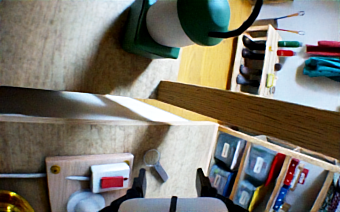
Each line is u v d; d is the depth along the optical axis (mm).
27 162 193
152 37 238
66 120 235
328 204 929
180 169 384
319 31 1350
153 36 233
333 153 119
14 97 337
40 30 203
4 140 170
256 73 1814
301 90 1530
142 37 232
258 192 1462
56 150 218
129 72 307
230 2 1702
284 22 1660
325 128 128
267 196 1710
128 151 293
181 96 297
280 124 166
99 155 256
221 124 2010
